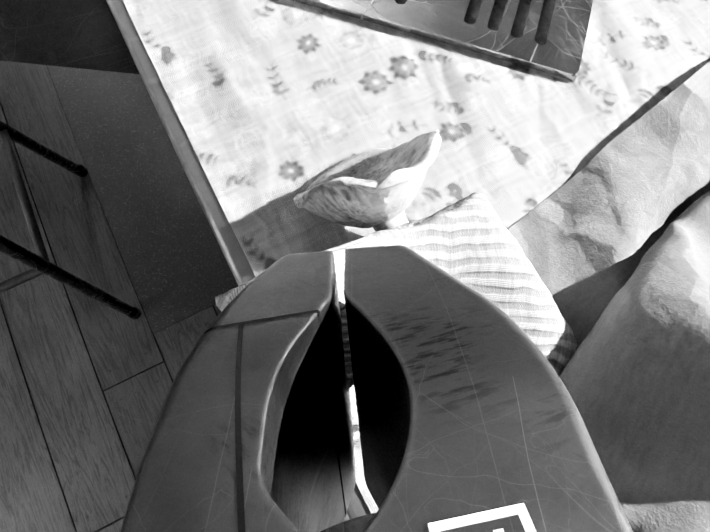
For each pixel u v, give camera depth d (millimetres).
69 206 1183
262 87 242
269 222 221
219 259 1157
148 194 1200
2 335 1085
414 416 74
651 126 239
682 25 265
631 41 260
